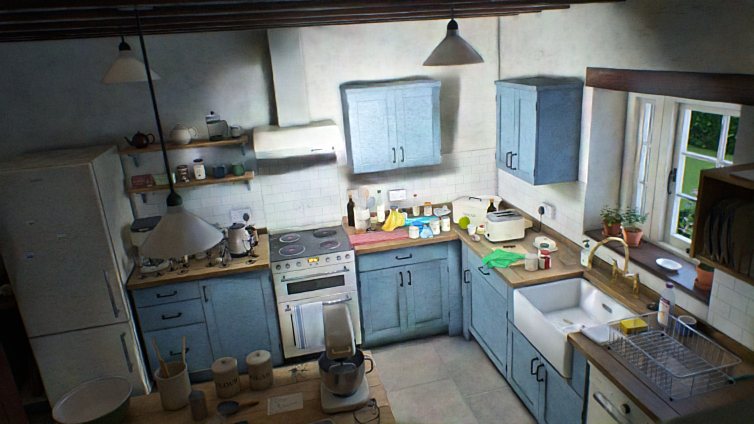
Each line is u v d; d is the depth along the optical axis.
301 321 3.717
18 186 2.988
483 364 3.799
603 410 2.372
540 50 3.567
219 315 3.624
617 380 2.164
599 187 3.275
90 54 3.463
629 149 3.178
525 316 2.946
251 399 2.257
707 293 2.477
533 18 3.601
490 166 4.461
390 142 3.838
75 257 3.184
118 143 3.668
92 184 3.086
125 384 2.223
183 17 2.192
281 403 2.219
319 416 2.128
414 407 3.397
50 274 3.176
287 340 3.812
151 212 3.856
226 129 3.826
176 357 3.625
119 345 3.418
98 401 2.233
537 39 3.586
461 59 2.150
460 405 3.391
